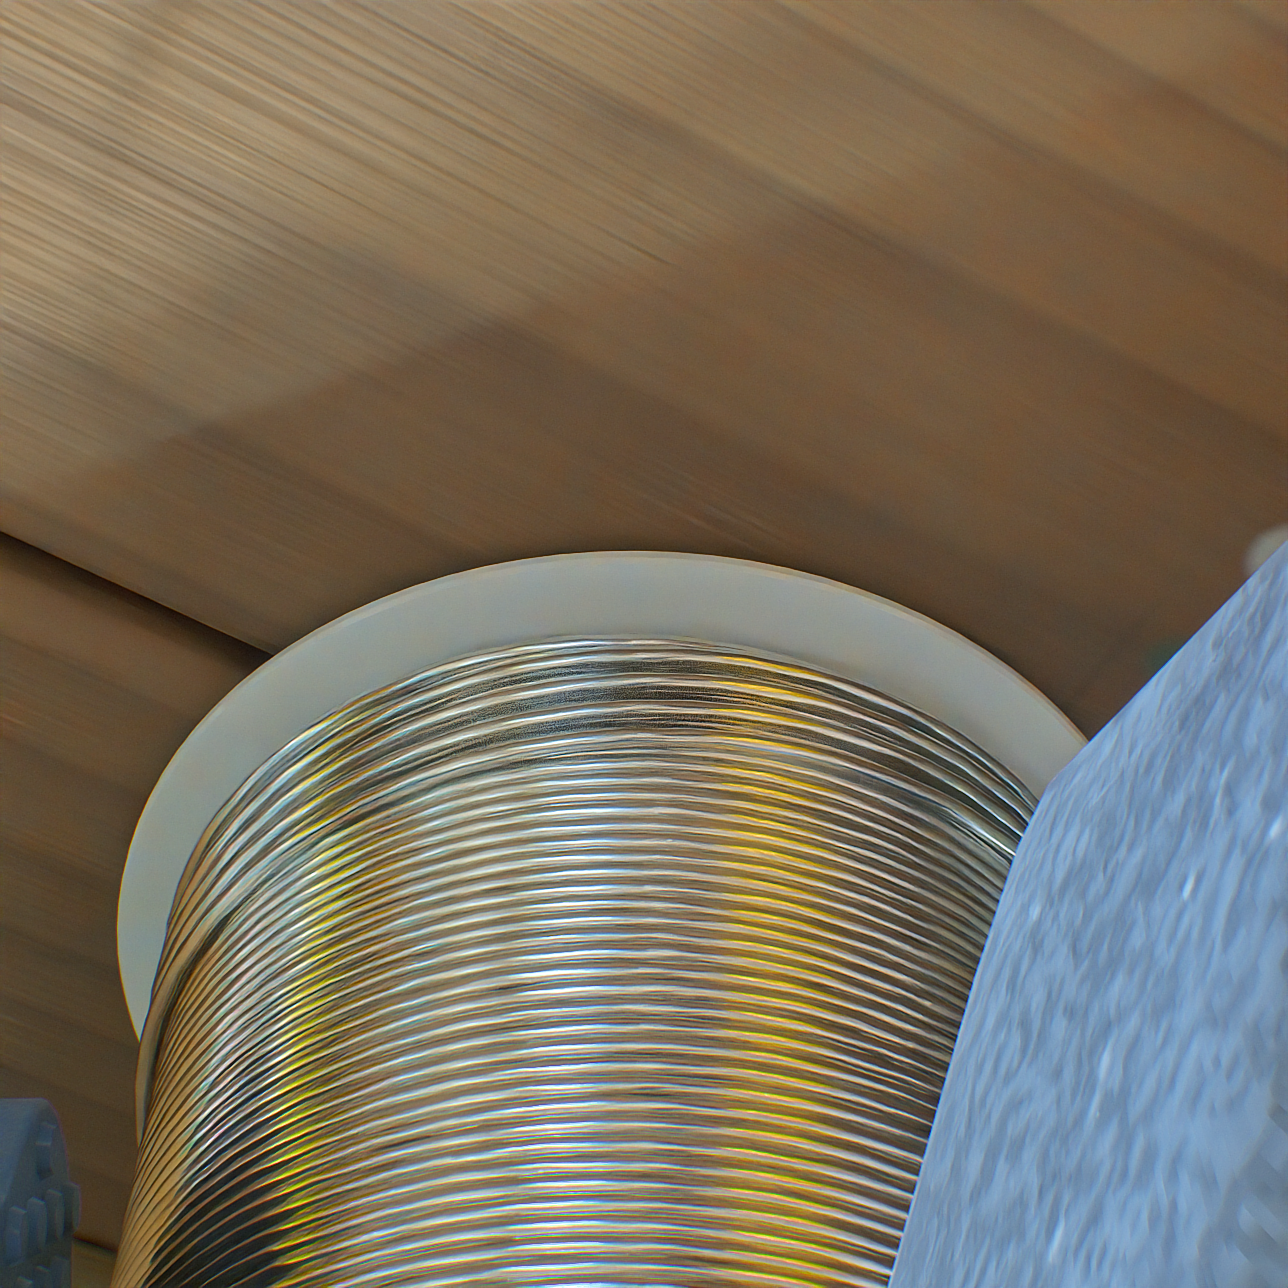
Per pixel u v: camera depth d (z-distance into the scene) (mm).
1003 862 178
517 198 165
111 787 194
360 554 181
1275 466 176
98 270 168
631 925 159
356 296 169
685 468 177
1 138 163
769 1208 143
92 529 180
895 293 168
